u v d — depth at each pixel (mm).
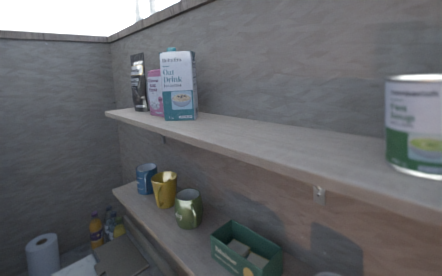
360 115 413
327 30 440
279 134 448
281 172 312
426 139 245
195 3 711
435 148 242
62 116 1211
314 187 484
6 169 1069
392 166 277
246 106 612
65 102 1218
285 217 554
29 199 1128
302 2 471
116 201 1410
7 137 1068
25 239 1122
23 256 1118
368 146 356
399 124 264
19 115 1095
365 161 301
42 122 1154
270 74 546
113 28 1752
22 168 1107
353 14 405
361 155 322
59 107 1201
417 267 373
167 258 1065
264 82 561
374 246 416
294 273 499
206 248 584
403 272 387
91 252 1227
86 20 1628
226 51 648
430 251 358
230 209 701
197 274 510
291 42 498
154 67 977
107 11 1720
